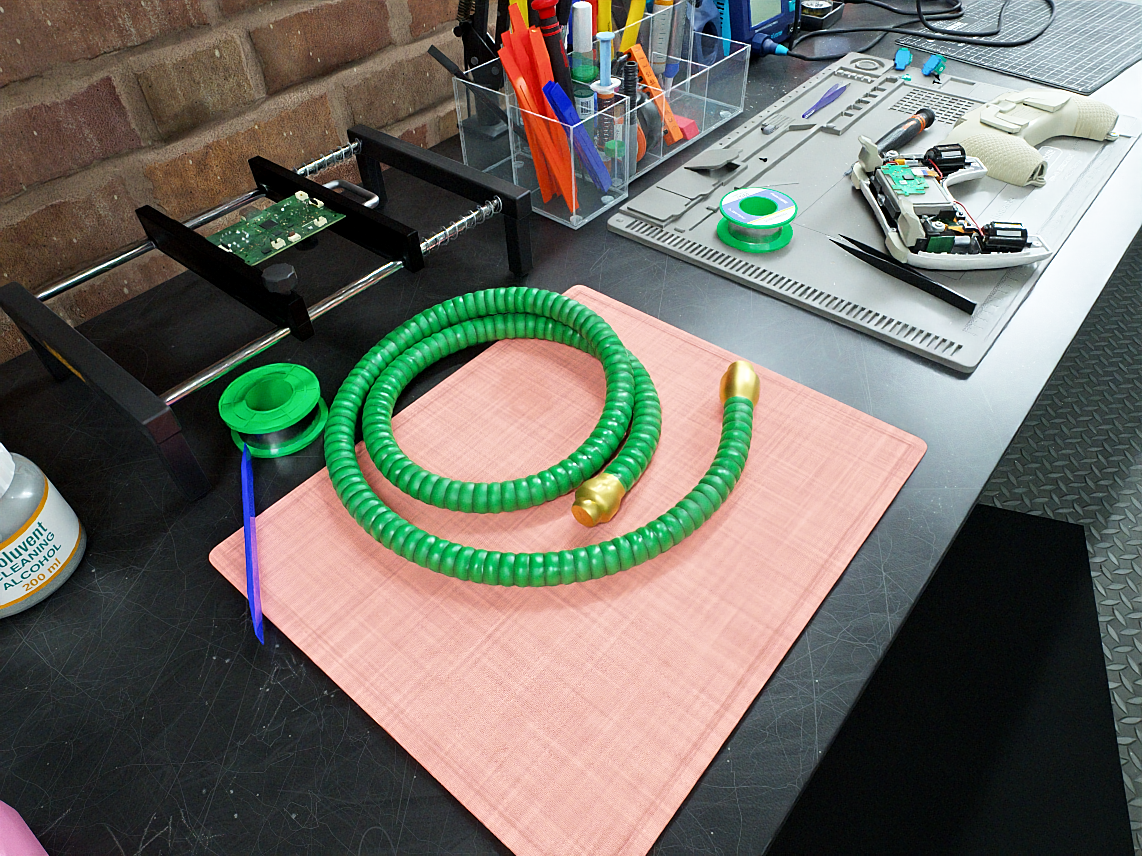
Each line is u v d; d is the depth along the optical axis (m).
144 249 0.523
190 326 0.563
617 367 0.464
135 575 0.410
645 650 0.365
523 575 0.380
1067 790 1.014
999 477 1.392
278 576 0.402
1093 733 1.065
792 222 0.627
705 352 0.516
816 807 1.011
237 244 0.492
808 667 0.359
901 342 0.515
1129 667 1.131
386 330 0.551
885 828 0.990
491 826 0.313
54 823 0.323
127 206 0.684
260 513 0.437
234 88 0.709
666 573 0.395
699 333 0.536
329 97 0.788
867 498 0.424
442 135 0.927
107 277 0.696
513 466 0.450
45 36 0.583
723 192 0.660
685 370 0.504
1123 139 0.705
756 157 0.705
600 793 0.320
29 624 0.391
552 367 0.511
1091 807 0.999
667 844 0.309
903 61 0.820
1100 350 1.623
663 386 0.494
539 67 0.588
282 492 0.447
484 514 0.426
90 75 0.618
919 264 0.562
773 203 0.606
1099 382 1.555
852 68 0.828
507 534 0.416
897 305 0.544
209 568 0.412
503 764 0.330
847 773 1.040
